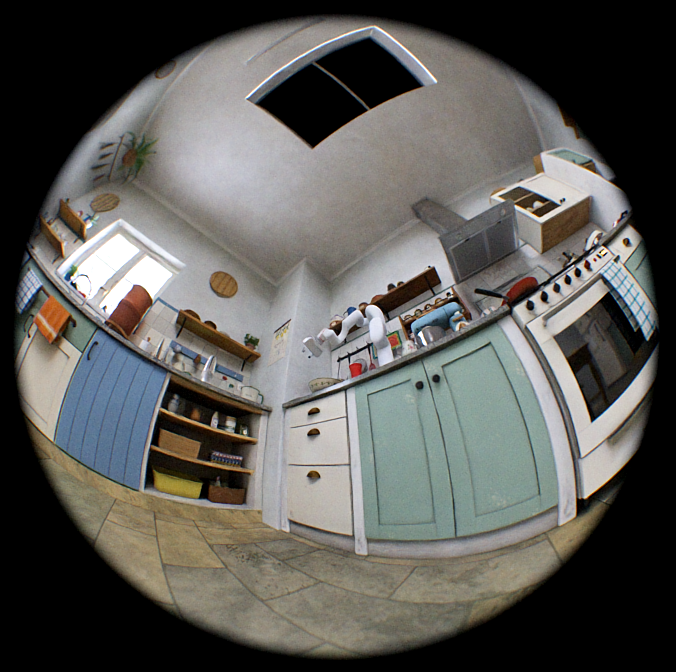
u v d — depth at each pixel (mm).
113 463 324
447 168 1538
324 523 614
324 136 1528
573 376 258
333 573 299
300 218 2205
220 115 860
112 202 772
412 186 1828
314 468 838
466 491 385
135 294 913
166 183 1345
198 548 268
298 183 1821
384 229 2355
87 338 416
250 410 1240
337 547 513
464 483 406
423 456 565
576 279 303
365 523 521
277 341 1860
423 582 172
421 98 799
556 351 336
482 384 546
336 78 769
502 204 777
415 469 556
